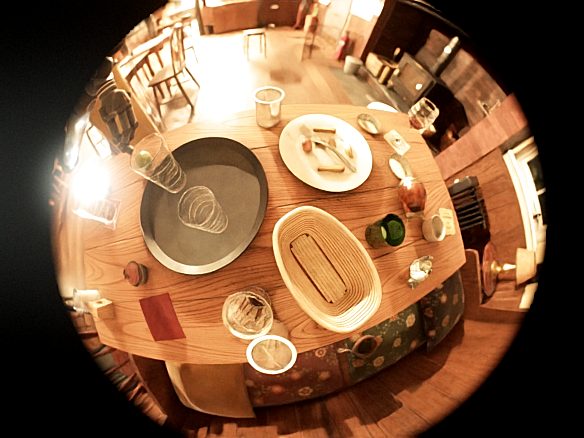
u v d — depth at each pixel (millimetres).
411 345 557
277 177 410
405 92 1359
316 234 372
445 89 986
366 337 540
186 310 299
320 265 360
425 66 1043
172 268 300
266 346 301
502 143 494
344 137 468
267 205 389
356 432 220
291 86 1544
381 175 457
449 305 521
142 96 1331
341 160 442
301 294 285
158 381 295
